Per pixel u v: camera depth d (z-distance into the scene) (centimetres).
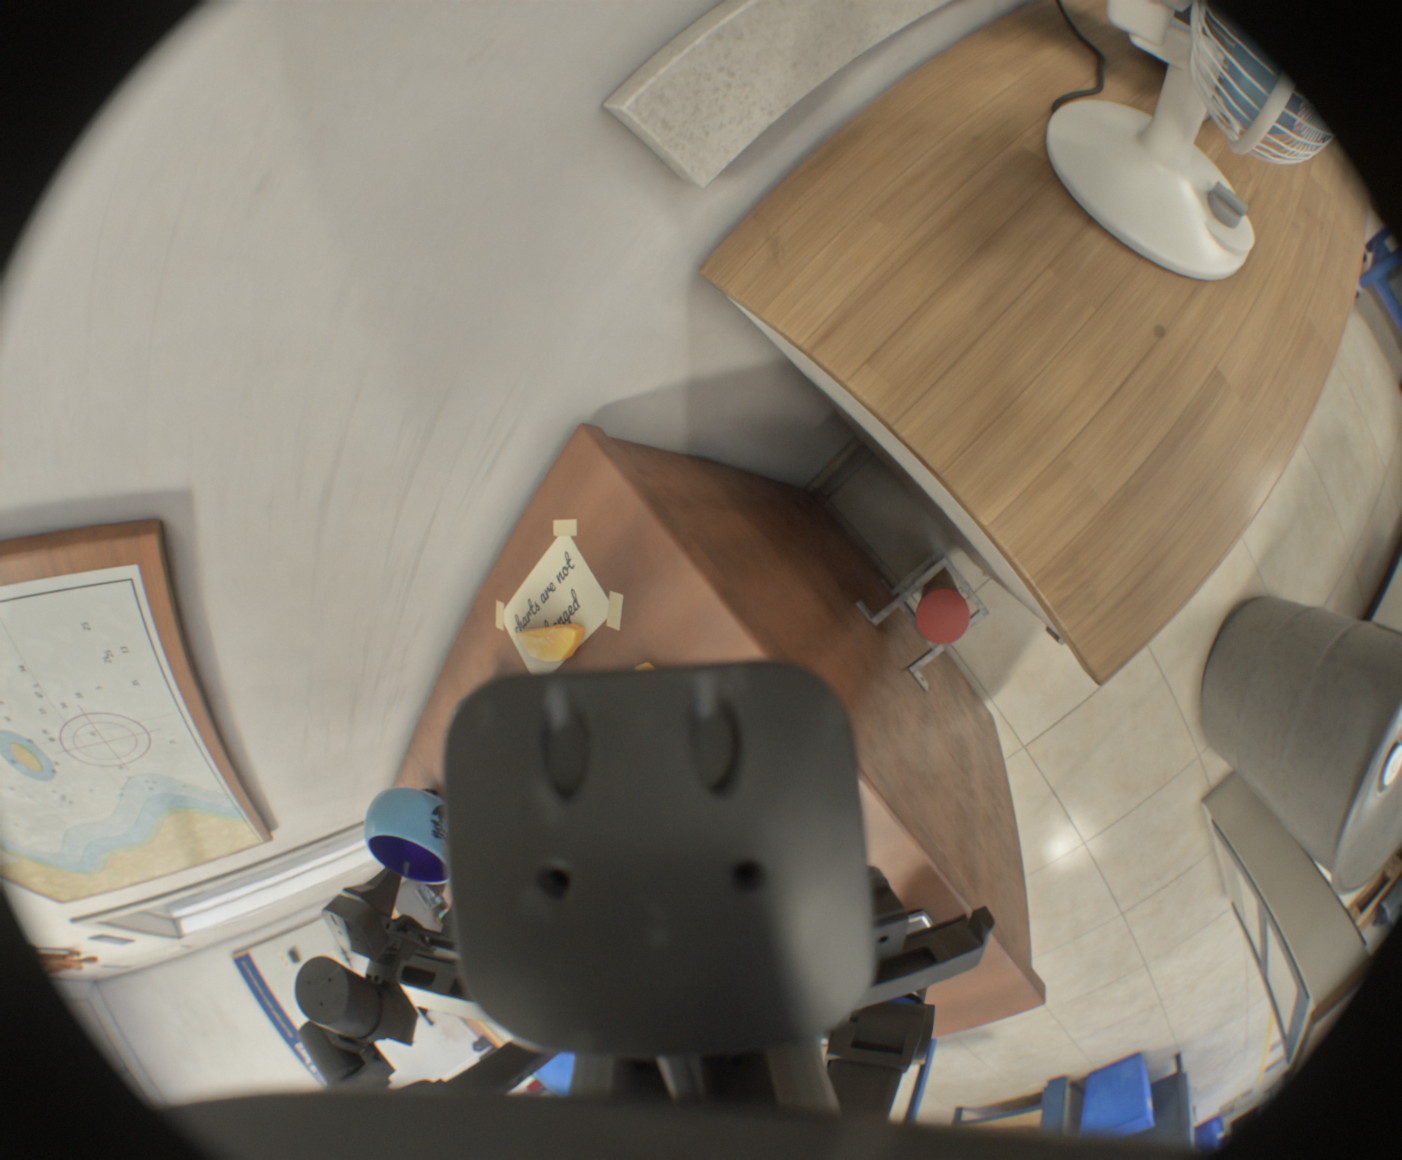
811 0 10.3
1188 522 17.1
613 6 9.4
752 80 16.3
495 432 35.7
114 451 8.5
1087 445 20.6
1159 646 74.3
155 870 22.9
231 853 43.6
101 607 10.2
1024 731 95.6
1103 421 19.7
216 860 43.1
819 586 58.8
